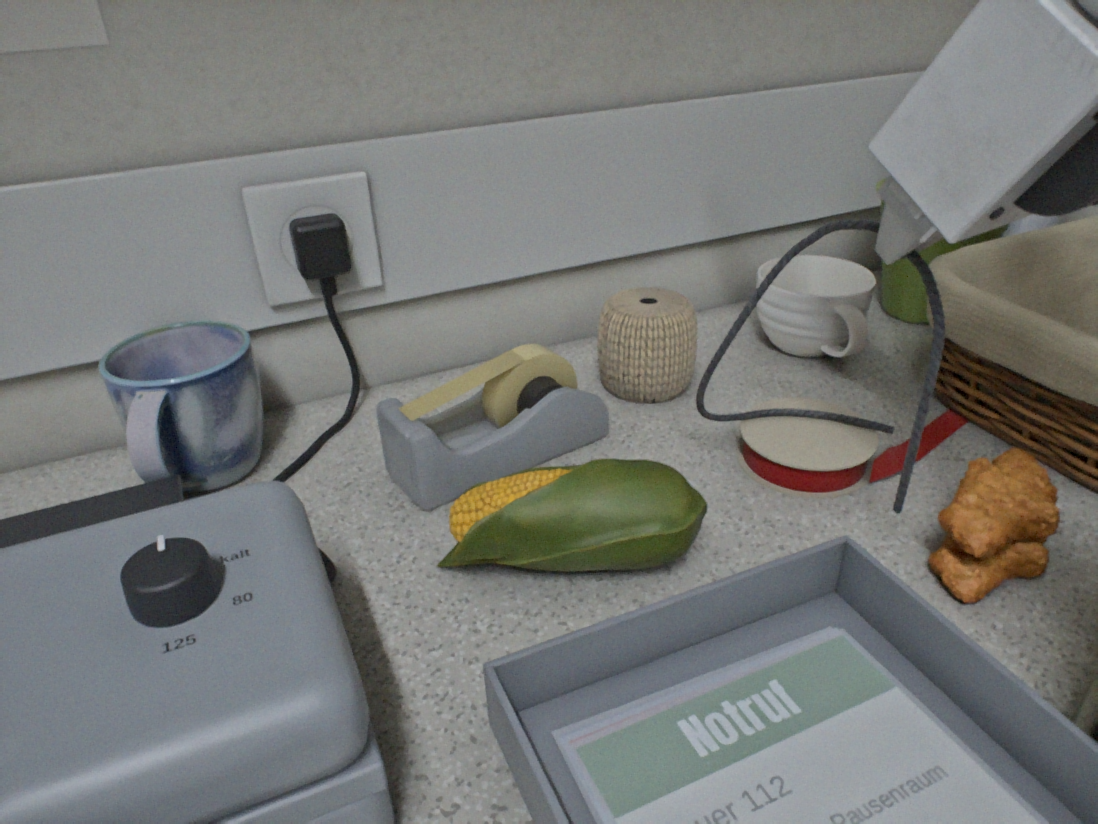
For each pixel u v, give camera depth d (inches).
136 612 11.17
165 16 18.68
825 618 16.08
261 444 21.43
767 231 29.31
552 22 22.49
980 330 20.21
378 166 21.95
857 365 25.51
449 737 14.17
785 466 19.69
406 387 25.23
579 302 27.32
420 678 15.32
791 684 14.55
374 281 23.09
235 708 10.08
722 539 18.50
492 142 22.98
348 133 21.61
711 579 17.38
